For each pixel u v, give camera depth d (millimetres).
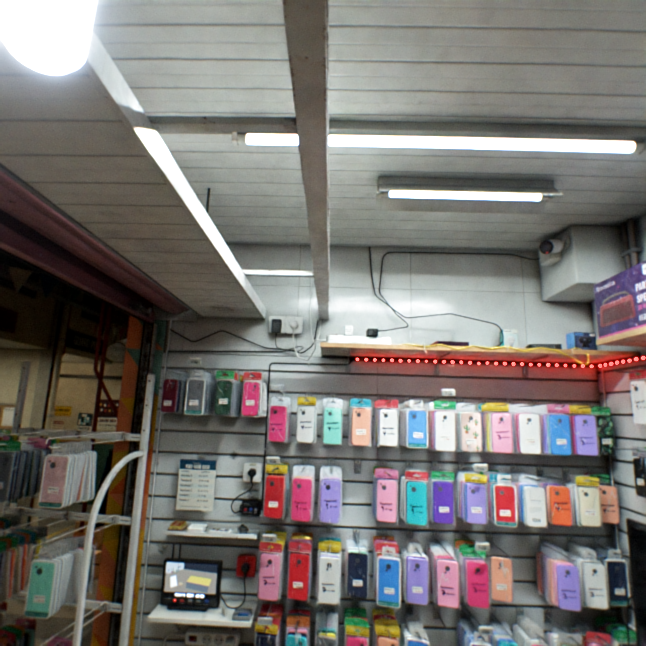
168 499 2013
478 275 2216
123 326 8998
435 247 2240
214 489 2018
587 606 1733
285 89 1171
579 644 1630
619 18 922
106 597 1931
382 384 2101
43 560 1478
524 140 1276
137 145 767
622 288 1613
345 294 2211
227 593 1937
